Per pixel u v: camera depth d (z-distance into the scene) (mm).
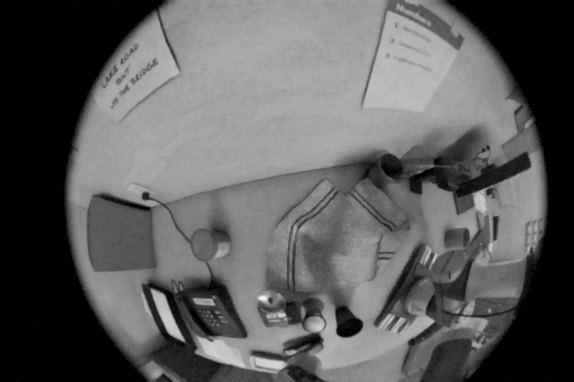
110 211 138
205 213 380
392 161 337
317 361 173
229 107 148
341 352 270
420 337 664
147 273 306
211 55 68
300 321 298
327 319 310
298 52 95
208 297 266
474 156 456
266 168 353
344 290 332
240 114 167
